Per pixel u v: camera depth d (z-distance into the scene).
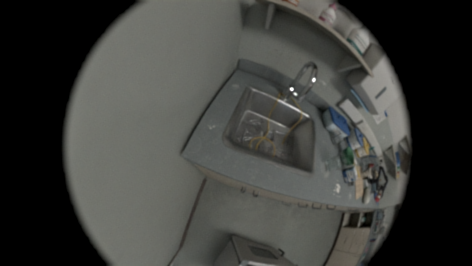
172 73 0.165
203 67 0.264
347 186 0.390
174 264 0.624
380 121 0.271
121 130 0.101
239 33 0.329
